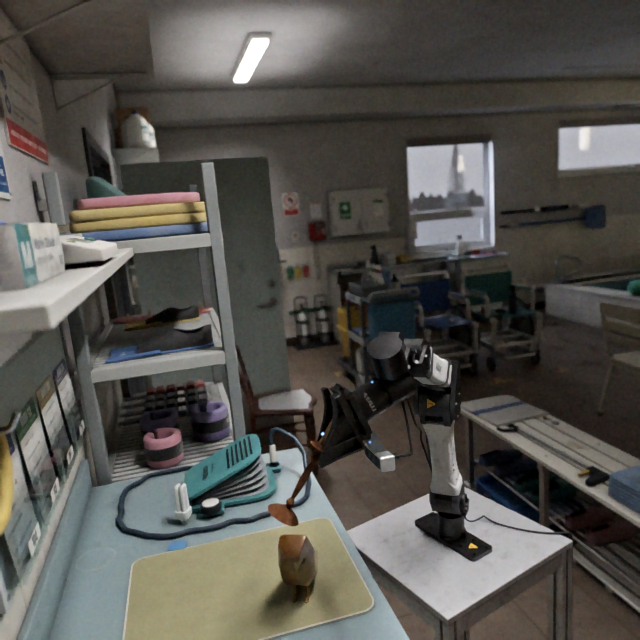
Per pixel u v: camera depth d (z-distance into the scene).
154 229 1.614
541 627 2.105
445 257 7.088
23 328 0.434
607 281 7.271
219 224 1.609
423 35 4.572
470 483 3.186
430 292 5.385
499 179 7.346
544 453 2.518
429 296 5.390
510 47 5.176
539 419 2.907
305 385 5.301
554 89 6.868
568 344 5.933
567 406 4.234
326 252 6.873
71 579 1.188
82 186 2.381
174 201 1.647
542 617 2.154
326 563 1.161
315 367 5.885
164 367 1.638
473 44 4.968
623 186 7.894
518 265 7.648
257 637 0.973
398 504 3.055
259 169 3.931
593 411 4.097
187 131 6.198
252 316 4.095
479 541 1.288
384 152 6.856
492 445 3.680
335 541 1.236
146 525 1.376
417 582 1.182
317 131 6.588
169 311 2.229
